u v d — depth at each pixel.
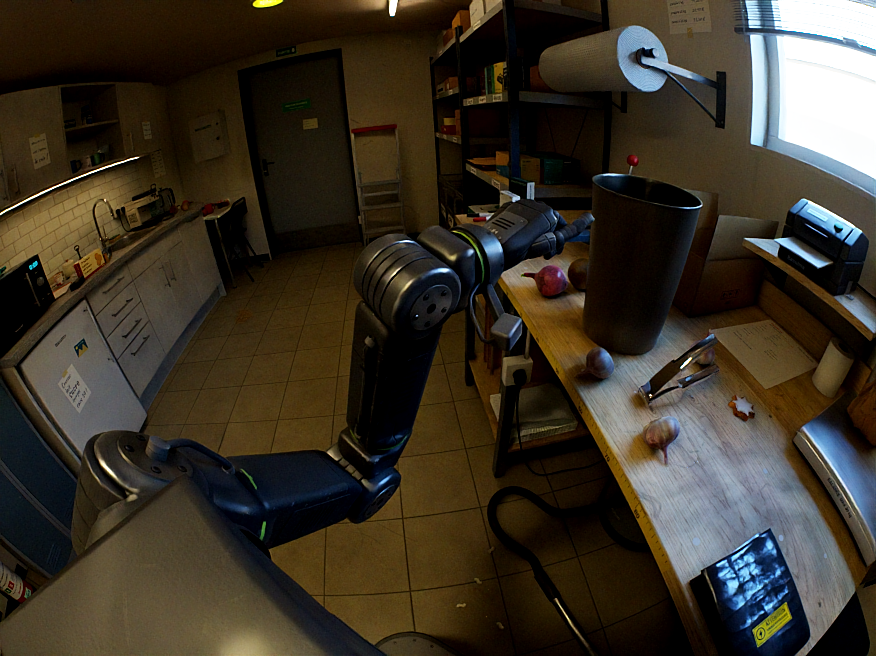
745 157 0.645
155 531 0.095
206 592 0.079
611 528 1.015
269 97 2.862
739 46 0.480
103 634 0.052
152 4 0.828
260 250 3.592
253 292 3.002
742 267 0.629
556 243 0.328
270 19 1.664
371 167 3.284
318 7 1.650
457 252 0.275
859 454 0.226
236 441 1.582
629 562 0.956
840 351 0.360
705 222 0.794
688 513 0.327
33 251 1.178
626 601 0.834
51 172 1.059
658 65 0.612
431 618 0.902
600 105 1.220
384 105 2.958
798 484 0.289
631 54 0.619
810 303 0.519
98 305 1.352
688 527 0.311
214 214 2.750
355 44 2.582
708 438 0.414
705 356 0.528
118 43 1.031
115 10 0.686
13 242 0.998
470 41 1.709
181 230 2.250
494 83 1.508
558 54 0.881
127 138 1.722
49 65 0.723
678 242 0.439
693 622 0.212
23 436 0.773
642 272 0.485
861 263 0.294
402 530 1.197
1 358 0.711
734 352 0.565
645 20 0.798
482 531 1.169
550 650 0.752
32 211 1.126
